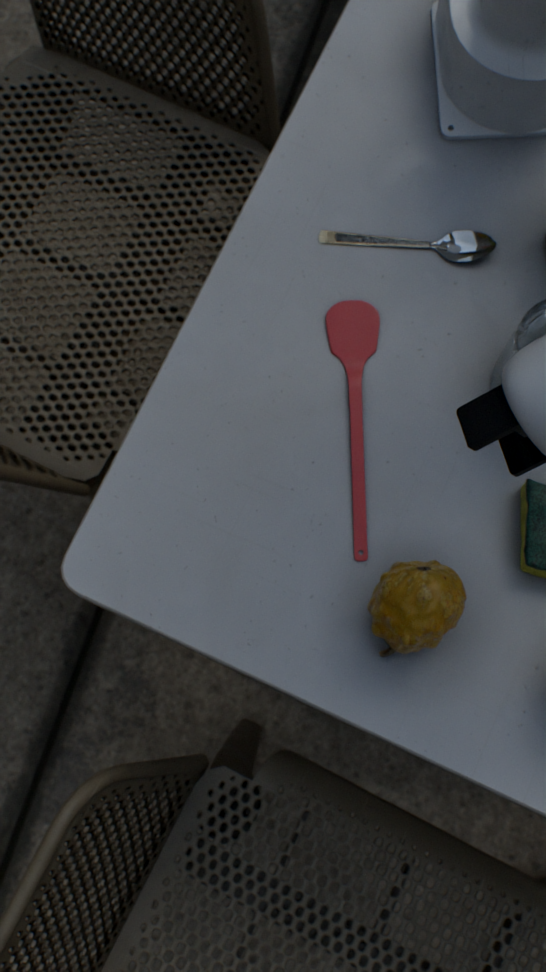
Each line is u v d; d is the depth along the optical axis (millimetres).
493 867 1067
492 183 909
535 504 814
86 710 1546
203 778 1081
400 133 923
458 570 831
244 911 1052
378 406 865
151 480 855
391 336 879
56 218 1240
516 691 807
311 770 1095
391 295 887
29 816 1513
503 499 843
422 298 886
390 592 764
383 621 774
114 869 1006
